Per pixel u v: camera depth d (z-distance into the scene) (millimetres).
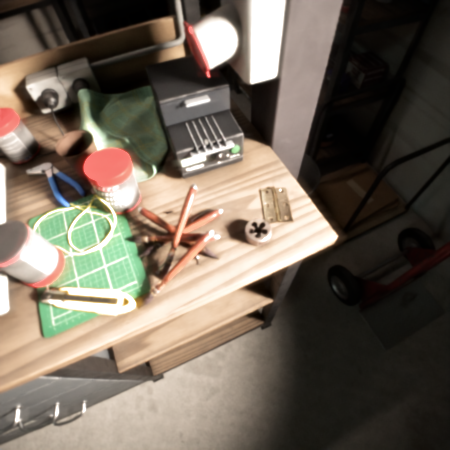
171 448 1035
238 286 446
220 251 462
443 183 1326
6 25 1574
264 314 1081
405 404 1081
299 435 1046
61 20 1349
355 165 1697
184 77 494
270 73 432
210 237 425
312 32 403
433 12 1051
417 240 1285
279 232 477
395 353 1186
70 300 406
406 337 1213
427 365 1153
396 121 1443
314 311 1297
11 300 427
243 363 1192
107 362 704
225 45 382
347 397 1107
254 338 1245
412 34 1171
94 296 411
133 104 657
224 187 531
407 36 1196
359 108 1650
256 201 512
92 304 401
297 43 408
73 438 1053
